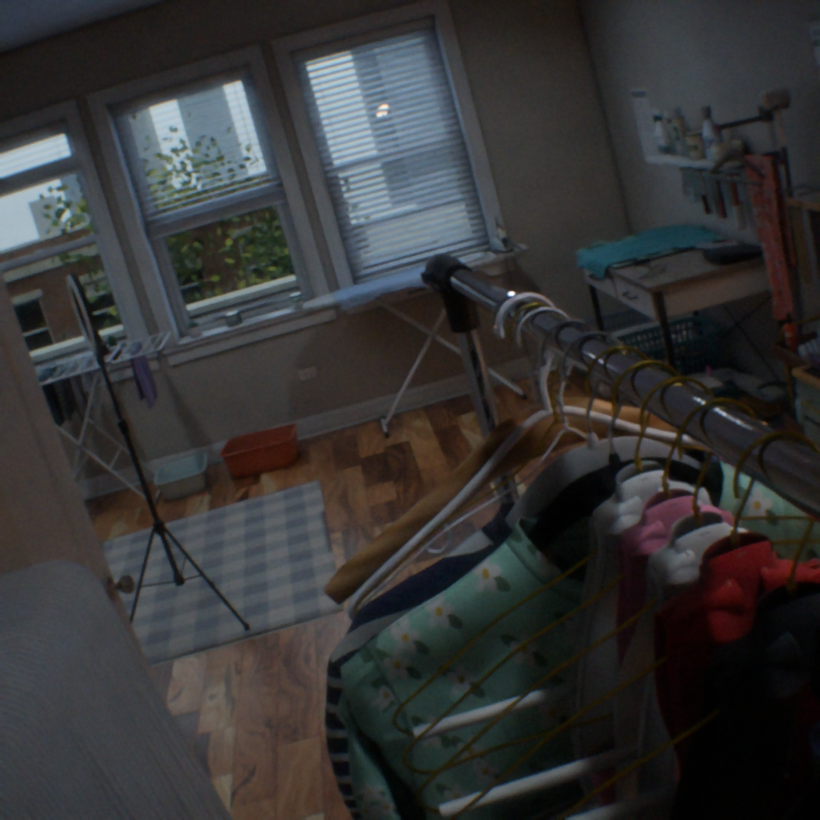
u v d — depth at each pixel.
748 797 0.485
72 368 6.030
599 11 5.739
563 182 6.376
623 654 0.667
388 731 0.752
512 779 0.772
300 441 6.617
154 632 4.450
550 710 0.758
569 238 6.478
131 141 6.246
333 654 0.804
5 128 5.937
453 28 6.037
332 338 6.509
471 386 1.147
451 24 6.029
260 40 5.966
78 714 0.901
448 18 6.018
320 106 6.196
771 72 3.861
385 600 0.793
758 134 4.172
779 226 3.924
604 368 0.641
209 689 3.857
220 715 3.654
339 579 0.882
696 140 4.562
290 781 3.165
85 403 6.140
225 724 3.587
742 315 4.992
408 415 6.550
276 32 5.962
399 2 5.981
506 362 6.656
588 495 0.724
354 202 6.413
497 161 6.303
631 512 0.665
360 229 6.459
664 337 4.345
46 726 0.832
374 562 0.886
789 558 0.748
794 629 0.473
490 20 6.060
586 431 0.917
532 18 6.078
